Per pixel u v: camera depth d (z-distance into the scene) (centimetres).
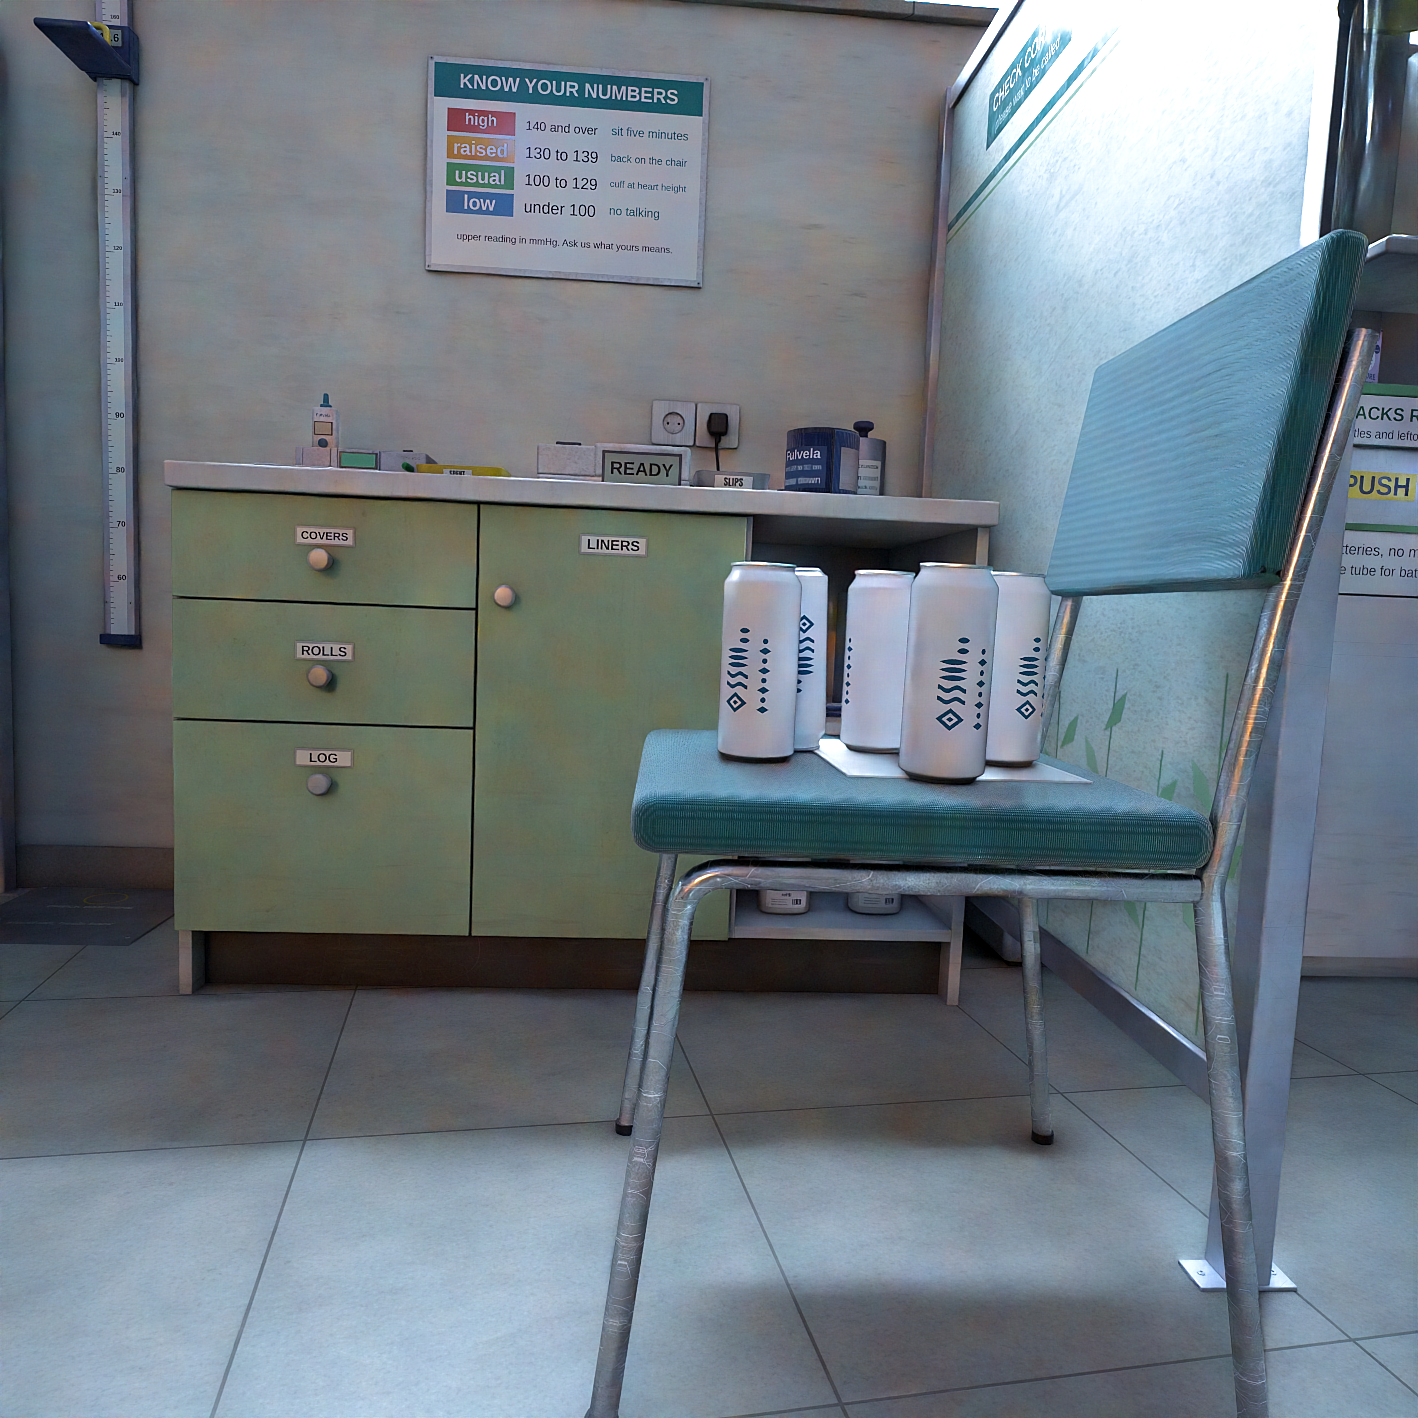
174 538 142.4
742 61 195.4
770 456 203.0
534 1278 89.9
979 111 177.6
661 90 194.2
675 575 147.5
